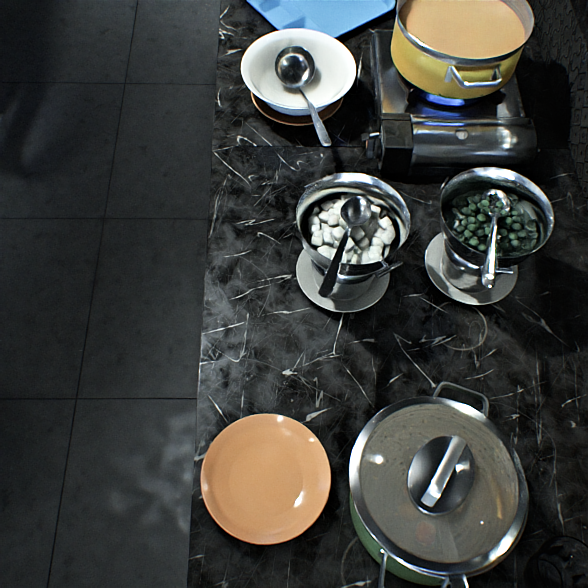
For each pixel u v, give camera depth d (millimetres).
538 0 1457
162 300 2006
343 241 978
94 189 2208
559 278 1157
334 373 1057
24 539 1657
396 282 1144
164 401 1846
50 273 2042
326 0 1510
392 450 863
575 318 1118
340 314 1110
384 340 1088
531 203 1058
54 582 1610
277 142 1296
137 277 2043
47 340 1929
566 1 1319
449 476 802
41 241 2100
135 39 2578
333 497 960
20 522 1676
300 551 922
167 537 1668
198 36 2596
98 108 2391
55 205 2171
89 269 2053
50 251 2082
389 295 1131
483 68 1160
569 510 960
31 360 1897
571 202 1241
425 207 1226
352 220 1034
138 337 1942
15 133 2322
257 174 1255
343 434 1007
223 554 918
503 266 1010
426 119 1236
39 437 1786
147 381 1874
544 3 1425
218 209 1212
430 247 1162
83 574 1620
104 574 1621
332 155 1283
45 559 1635
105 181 2226
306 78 1345
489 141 1201
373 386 1047
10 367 1885
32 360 1897
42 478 1732
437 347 1084
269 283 1136
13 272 2041
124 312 1982
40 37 2569
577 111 1271
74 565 1630
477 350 1083
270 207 1217
